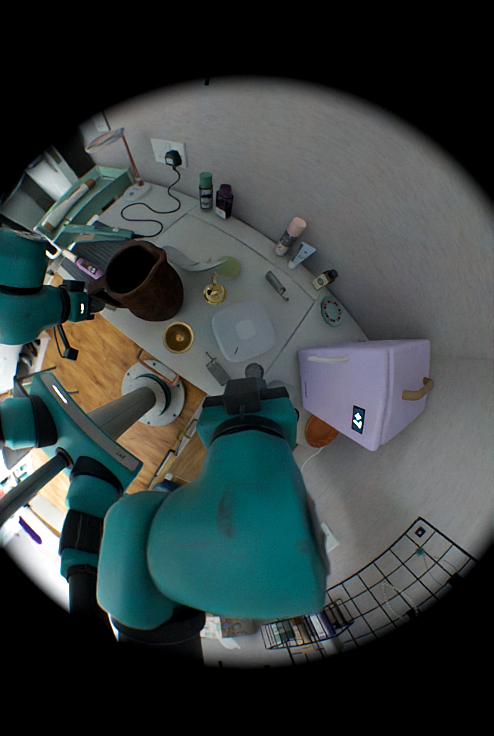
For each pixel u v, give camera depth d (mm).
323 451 488
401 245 151
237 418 116
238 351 338
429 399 245
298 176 147
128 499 61
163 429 1096
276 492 52
